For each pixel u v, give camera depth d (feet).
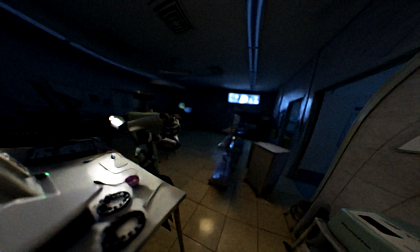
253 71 9.230
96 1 4.068
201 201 4.187
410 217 1.731
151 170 1.415
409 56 2.281
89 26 5.256
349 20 3.577
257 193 4.786
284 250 2.484
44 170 1.289
